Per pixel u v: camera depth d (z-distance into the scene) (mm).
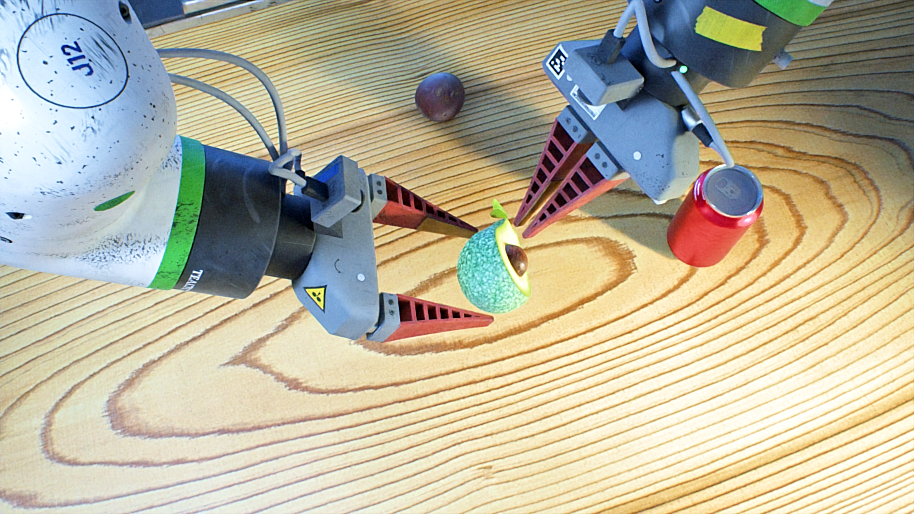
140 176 353
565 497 718
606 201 835
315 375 762
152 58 360
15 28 317
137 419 746
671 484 722
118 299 792
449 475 725
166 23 906
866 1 938
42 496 718
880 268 805
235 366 765
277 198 507
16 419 746
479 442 737
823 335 778
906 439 738
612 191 840
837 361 767
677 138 498
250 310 788
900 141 863
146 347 773
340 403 751
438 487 721
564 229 822
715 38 445
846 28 923
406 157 856
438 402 752
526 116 876
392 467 728
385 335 563
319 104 882
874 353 770
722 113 877
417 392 756
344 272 541
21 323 782
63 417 746
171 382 759
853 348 772
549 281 800
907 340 776
